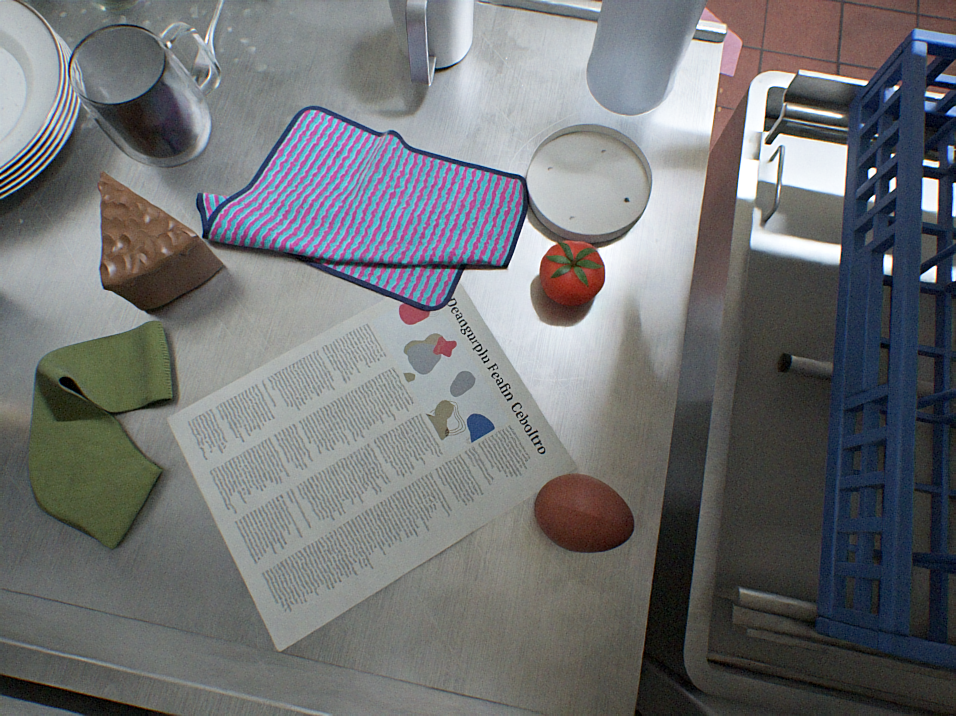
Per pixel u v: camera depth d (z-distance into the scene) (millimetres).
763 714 513
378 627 505
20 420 548
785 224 737
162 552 520
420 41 566
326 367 560
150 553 519
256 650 492
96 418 545
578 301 550
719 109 1639
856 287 549
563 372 562
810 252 723
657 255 593
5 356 564
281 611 506
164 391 543
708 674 552
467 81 643
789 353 695
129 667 388
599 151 615
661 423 550
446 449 541
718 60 651
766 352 695
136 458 533
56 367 527
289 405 551
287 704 383
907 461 443
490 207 601
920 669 481
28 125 578
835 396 547
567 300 549
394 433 545
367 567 516
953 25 1714
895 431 452
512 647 502
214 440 543
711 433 609
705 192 822
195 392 556
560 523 474
